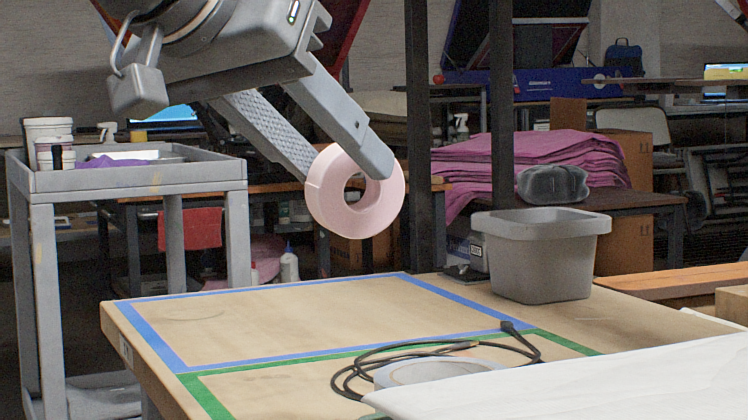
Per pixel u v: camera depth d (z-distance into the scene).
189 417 0.948
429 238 1.561
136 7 0.641
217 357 1.136
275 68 0.679
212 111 4.583
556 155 4.241
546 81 6.458
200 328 1.268
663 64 7.656
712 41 7.783
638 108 6.489
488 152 4.251
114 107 0.620
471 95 6.615
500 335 1.192
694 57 7.743
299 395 0.994
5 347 4.344
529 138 4.496
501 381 0.656
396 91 6.575
